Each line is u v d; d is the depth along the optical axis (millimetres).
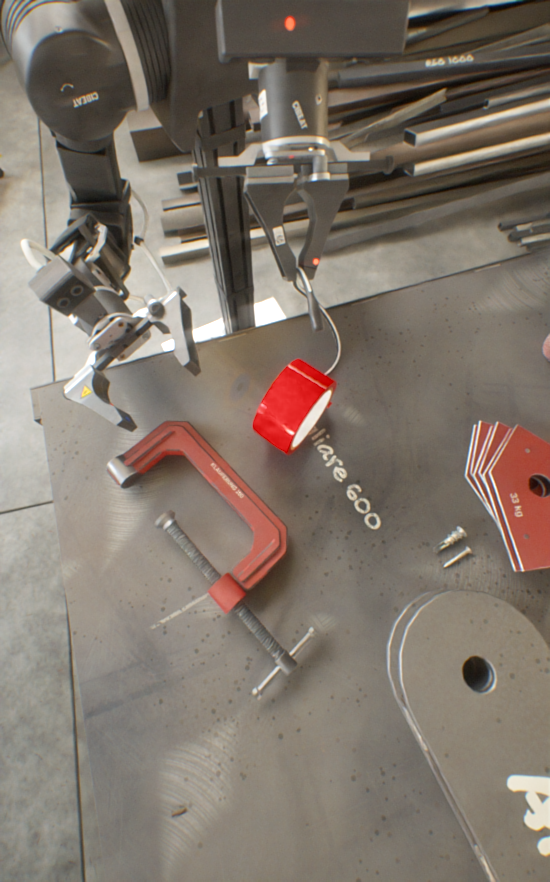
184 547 420
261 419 410
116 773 371
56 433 484
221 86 431
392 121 1672
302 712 388
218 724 384
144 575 430
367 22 247
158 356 526
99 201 569
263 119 310
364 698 392
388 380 511
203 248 1768
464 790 330
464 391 506
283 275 383
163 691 393
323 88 298
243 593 404
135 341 443
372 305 550
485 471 435
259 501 435
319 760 375
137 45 377
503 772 334
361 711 388
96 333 415
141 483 464
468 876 347
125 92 406
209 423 490
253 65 290
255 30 240
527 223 1863
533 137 1841
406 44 1875
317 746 379
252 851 352
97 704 389
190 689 394
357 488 463
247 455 476
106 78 385
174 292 412
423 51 1901
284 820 360
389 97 1729
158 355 527
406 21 250
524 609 420
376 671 400
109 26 363
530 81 1720
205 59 404
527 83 1718
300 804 364
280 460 474
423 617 375
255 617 400
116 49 372
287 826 358
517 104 1680
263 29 240
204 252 1789
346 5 241
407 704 352
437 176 1858
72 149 461
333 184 335
